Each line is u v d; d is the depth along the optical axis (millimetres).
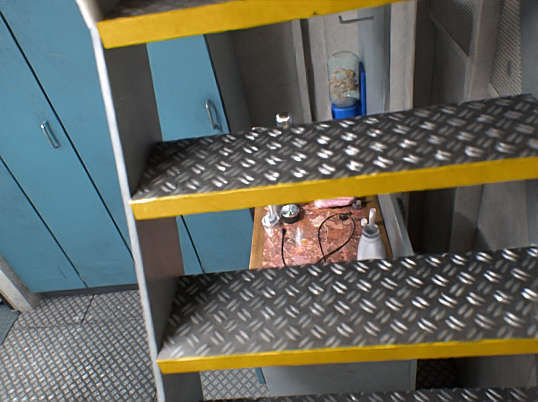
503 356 1200
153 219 734
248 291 765
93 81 1522
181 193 647
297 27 1878
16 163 1753
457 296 692
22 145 1698
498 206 1109
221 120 1601
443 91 1475
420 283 721
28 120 1627
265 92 2146
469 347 636
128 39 623
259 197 635
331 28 1947
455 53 1313
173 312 756
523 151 595
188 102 1560
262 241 1245
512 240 1048
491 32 939
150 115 772
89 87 1536
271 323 706
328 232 1229
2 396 1959
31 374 2019
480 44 955
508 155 594
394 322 673
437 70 1521
